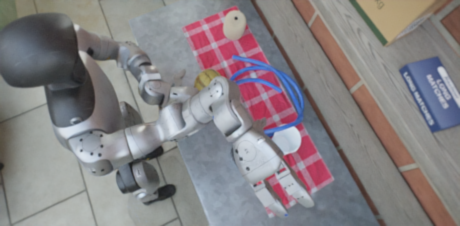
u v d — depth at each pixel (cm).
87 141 56.9
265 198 52.4
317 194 81.2
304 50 86.1
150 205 161.7
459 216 41.5
